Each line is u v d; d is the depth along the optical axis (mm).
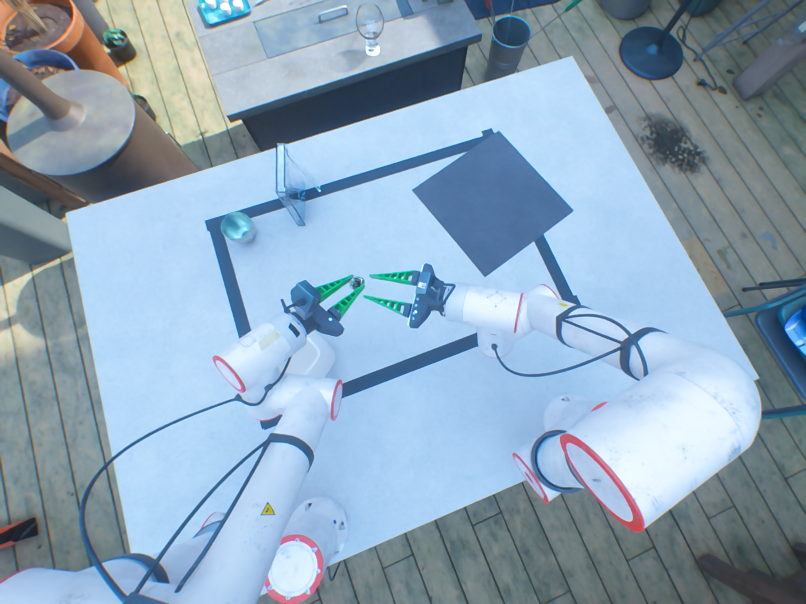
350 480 931
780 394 1829
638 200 1129
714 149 2143
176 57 2212
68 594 356
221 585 388
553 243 1090
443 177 1131
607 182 1141
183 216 1084
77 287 1874
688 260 1087
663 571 1639
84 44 1783
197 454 937
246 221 1061
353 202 1106
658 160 2119
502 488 934
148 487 917
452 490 931
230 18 1494
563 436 435
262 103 1422
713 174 2105
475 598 1600
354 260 1065
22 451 1694
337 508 891
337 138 1155
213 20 1503
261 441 947
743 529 1685
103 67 1917
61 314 1841
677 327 1040
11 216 1608
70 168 1127
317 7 1535
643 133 2158
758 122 2192
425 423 966
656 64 2233
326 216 1094
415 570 1619
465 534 1656
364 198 1110
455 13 1543
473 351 1012
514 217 1106
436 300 707
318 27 1512
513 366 1005
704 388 391
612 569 1636
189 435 947
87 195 1255
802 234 2031
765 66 2058
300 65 1466
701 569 1646
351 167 1133
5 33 1756
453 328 1026
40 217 1772
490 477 940
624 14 2312
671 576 1635
